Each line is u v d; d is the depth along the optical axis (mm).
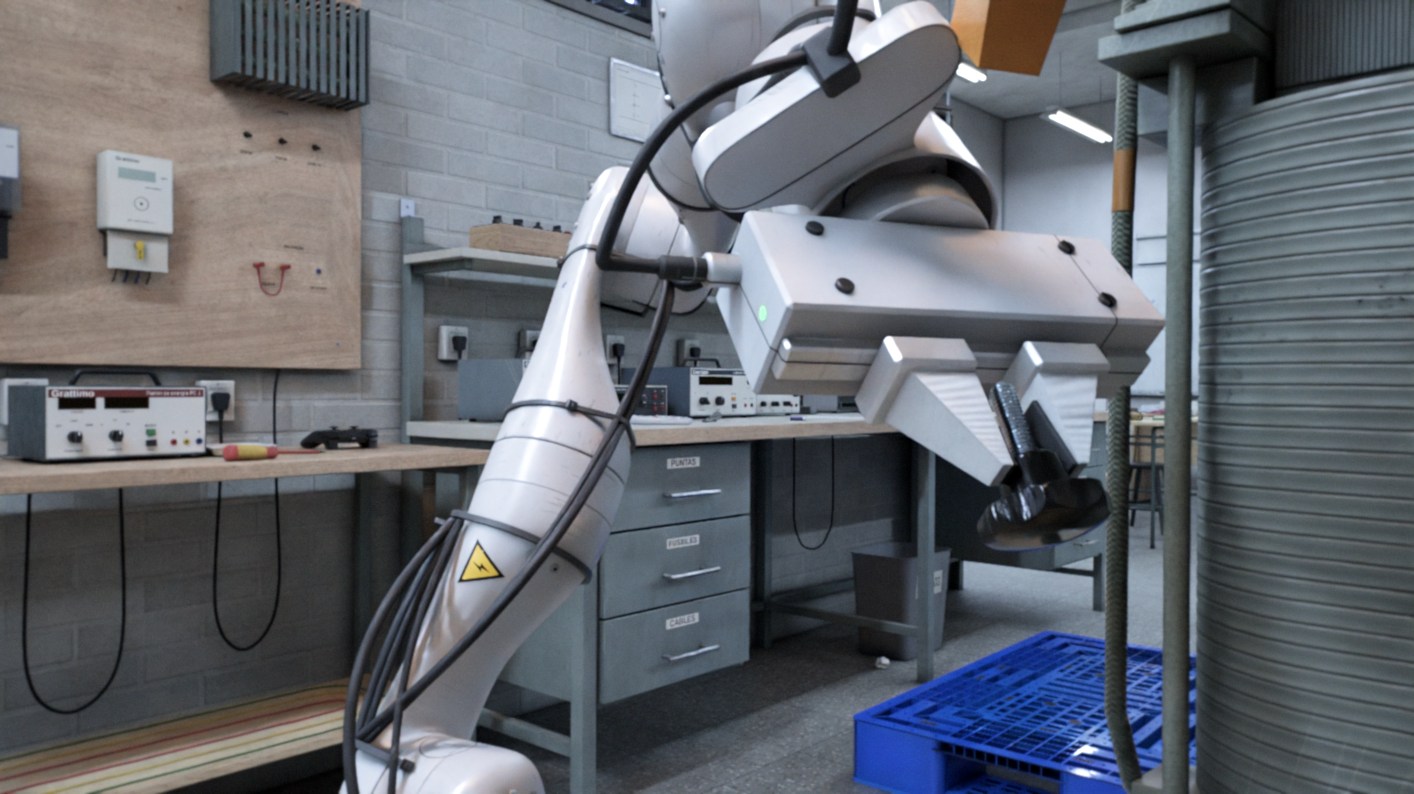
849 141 337
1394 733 341
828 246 323
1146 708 2606
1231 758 388
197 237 2263
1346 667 351
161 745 2027
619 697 2285
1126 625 427
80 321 2095
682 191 604
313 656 2514
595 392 683
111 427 1882
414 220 2652
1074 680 2841
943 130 364
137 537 2216
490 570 631
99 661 2165
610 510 674
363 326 2603
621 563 2285
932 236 345
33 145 2033
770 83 367
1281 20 399
